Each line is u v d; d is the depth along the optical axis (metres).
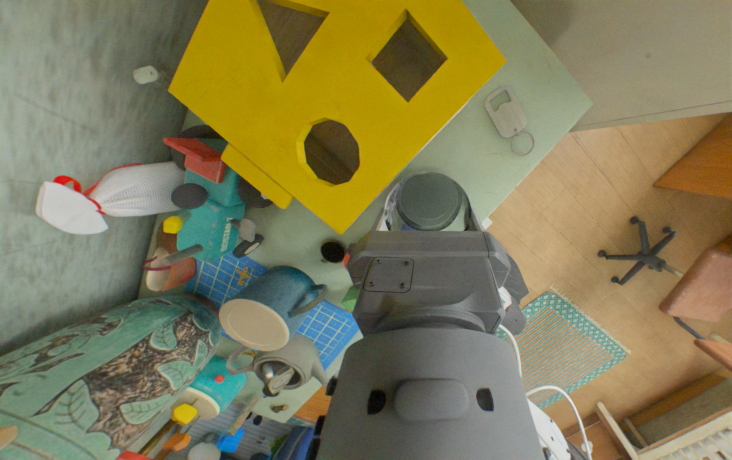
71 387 0.163
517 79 0.216
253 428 1.060
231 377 0.365
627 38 0.245
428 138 0.133
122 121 0.179
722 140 0.853
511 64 0.211
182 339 0.247
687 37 0.201
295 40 0.152
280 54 0.151
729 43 0.180
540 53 0.207
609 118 0.384
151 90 0.184
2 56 0.108
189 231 0.198
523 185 1.013
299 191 0.144
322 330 0.344
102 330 0.202
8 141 0.129
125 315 0.223
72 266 0.212
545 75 0.215
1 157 0.130
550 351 1.472
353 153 0.235
